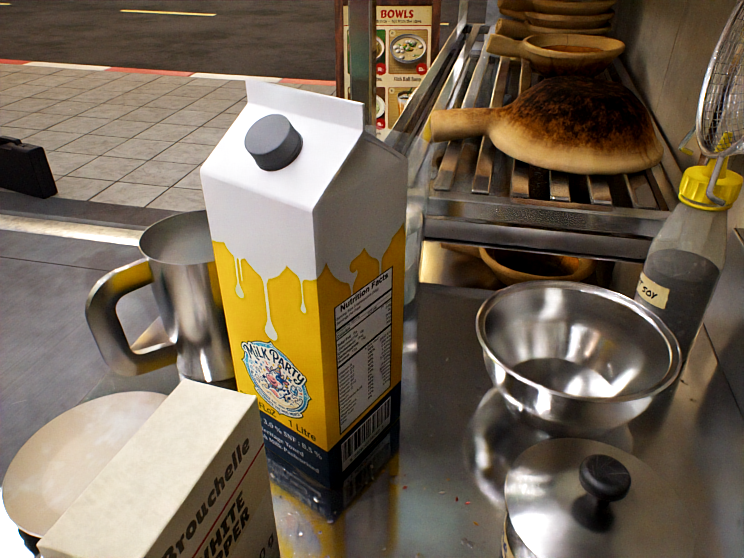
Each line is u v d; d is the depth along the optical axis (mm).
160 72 5015
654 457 440
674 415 476
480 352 542
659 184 747
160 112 4052
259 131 315
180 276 442
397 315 411
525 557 309
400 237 378
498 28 1256
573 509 307
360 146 319
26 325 1999
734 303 513
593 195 669
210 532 273
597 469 301
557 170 707
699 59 760
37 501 402
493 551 376
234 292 376
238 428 283
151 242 490
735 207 585
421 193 682
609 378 502
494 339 506
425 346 549
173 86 4633
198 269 439
